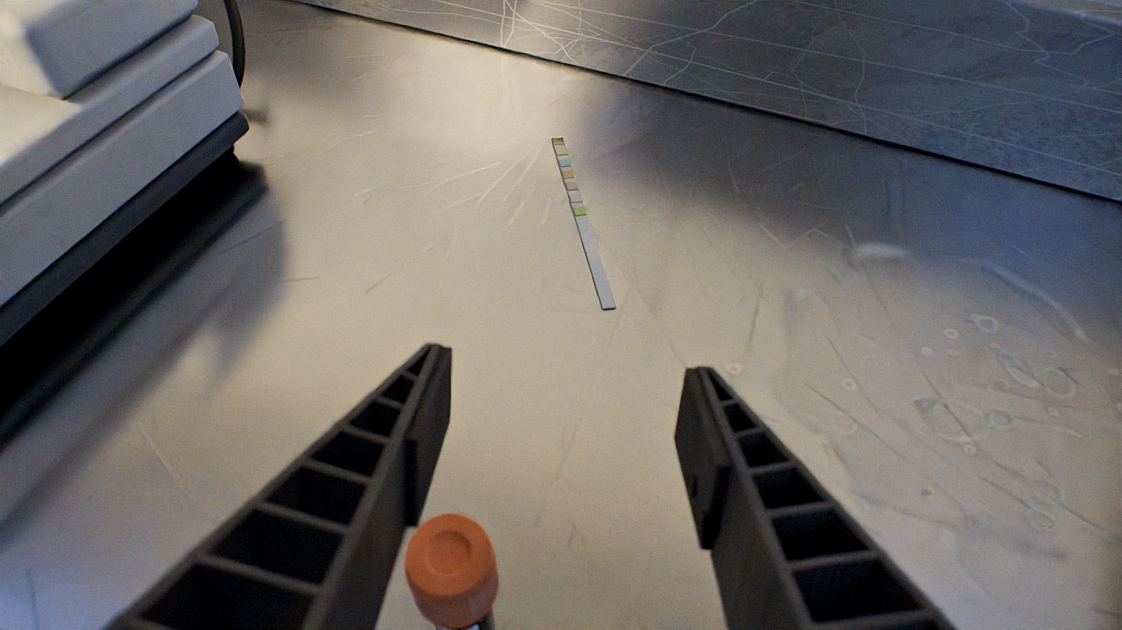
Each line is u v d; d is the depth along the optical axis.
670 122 0.353
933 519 0.220
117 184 0.264
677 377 0.253
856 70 0.325
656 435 0.237
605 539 0.213
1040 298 0.282
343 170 0.323
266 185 0.315
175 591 0.070
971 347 0.265
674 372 0.254
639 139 0.344
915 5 0.296
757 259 0.292
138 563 0.205
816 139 0.347
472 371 0.252
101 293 0.272
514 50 0.392
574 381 0.251
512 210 0.308
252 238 0.293
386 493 0.092
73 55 0.232
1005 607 0.202
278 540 0.083
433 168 0.326
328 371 0.251
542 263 0.288
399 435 0.100
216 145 0.306
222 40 0.396
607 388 0.249
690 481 0.119
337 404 0.242
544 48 0.382
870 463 0.232
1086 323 0.274
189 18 0.280
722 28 0.336
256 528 0.083
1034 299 0.281
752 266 0.290
